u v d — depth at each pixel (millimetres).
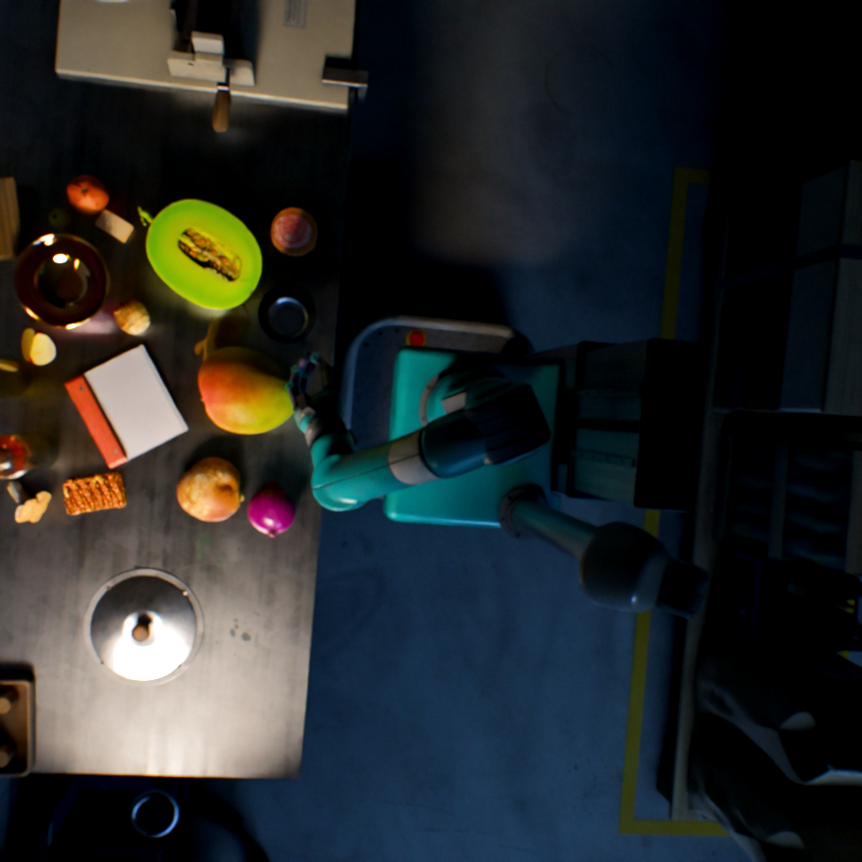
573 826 2490
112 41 1436
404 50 2369
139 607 1471
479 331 2167
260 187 1488
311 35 1476
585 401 1463
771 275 2114
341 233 1507
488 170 2407
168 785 2083
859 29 2103
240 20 1392
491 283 2416
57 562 1463
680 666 2517
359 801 2410
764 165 2507
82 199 1405
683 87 2470
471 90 2395
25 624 1460
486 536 2434
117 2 1435
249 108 1482
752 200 2505
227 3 1383
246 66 1392
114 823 2329
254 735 1513
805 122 2367
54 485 1459
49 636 1465
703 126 2480
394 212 2377
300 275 1501
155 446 1478
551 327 2441
